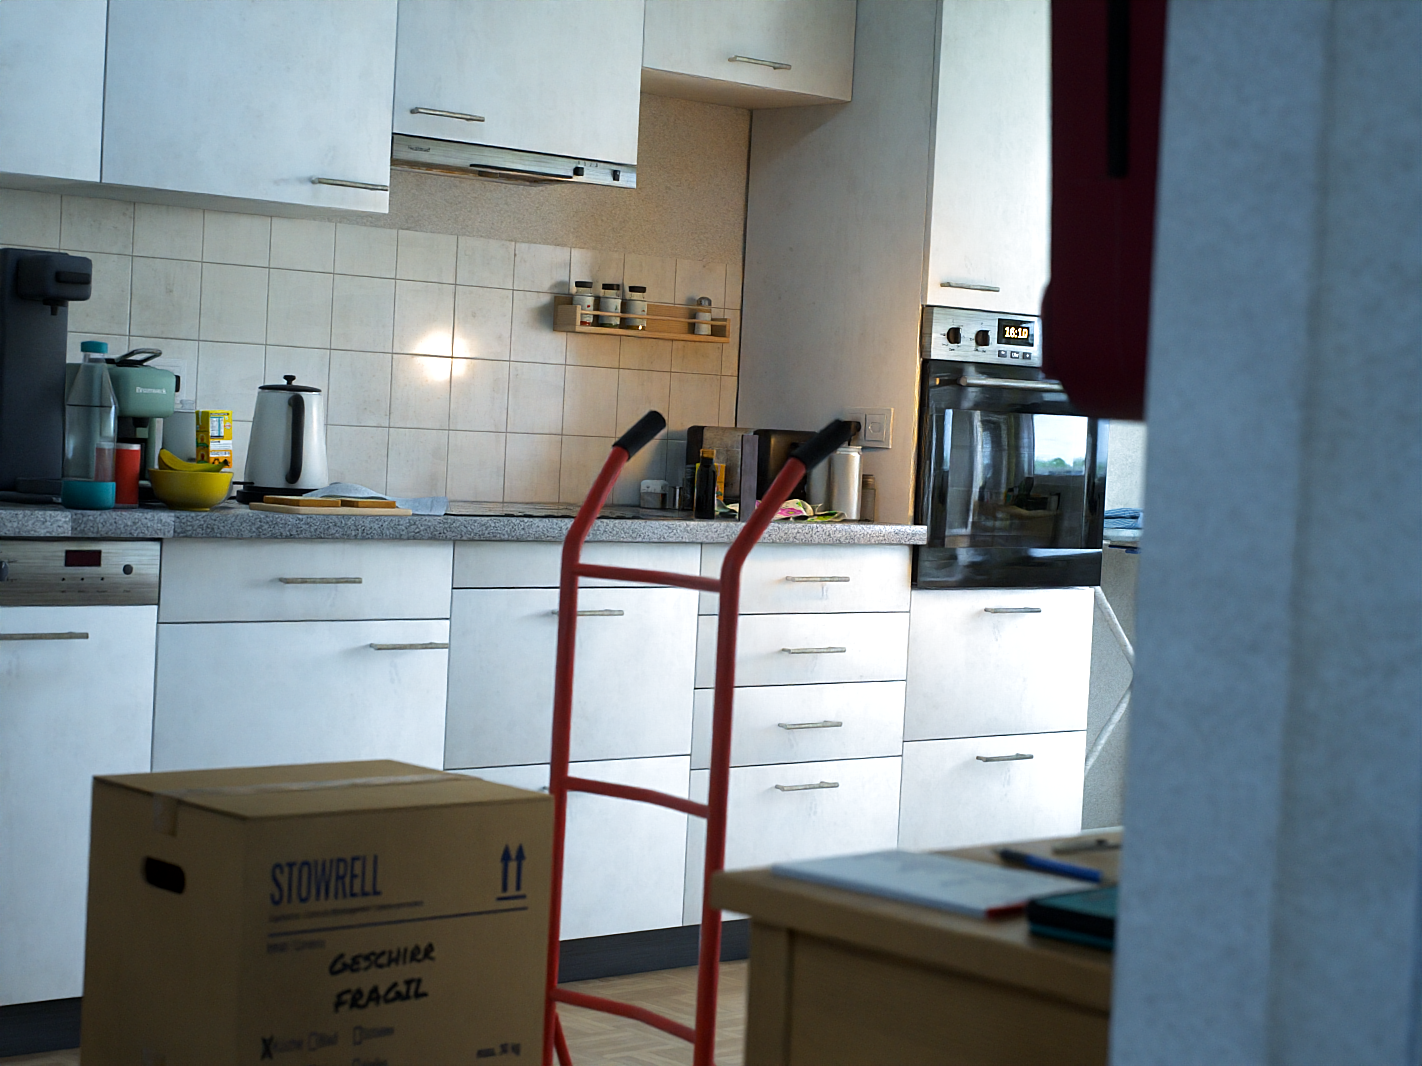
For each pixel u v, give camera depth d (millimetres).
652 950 5282
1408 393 1443
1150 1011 1582
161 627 4414
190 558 4443
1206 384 1557
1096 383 1809
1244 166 1539
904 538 5535
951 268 5635
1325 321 1483
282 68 4797
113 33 4567
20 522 4190
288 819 2739
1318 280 1500
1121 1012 1598
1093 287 1795
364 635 4688
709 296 5953
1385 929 1449
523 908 2953
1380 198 1458
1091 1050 1741
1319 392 1486
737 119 5984
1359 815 1463
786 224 5910
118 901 2897
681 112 5872
